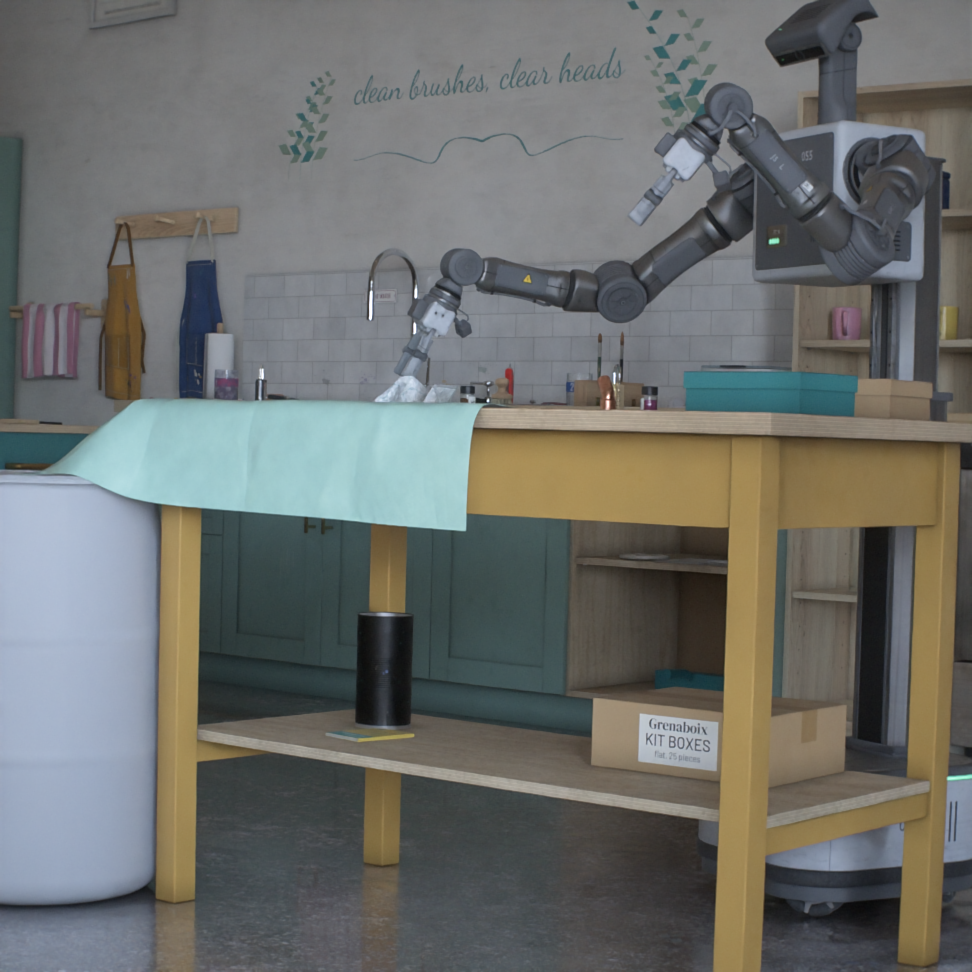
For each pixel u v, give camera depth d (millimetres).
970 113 6037
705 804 3199
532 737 3883
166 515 3828
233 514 7134
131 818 3812
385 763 3569
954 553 3488
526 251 7079
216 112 8010
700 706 3464
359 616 3953
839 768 3530
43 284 8647
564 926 3741
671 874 4221
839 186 3832
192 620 3834
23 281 8729
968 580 5443
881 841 3819
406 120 7411
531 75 7065
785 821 3142
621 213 6837
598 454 3244
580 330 6929
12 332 8741
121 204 8346
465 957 3493
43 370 8475
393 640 3928
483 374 7183
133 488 3728
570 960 3491
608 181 6869
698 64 6649
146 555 3841
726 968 3082
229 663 7234
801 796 3289
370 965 3420
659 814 4911
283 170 7785
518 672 6375
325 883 4047
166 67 8188
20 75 8756
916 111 6147
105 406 8400
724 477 3102
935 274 4015
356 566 6795
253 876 4088
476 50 7214
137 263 8284
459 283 4148
